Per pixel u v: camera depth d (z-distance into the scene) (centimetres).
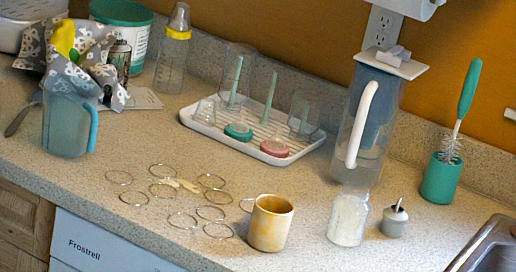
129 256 187.0
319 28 226.9
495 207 213.8
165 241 179.6
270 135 221.4
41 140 197.7
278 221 178.7
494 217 209.0
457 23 212.1
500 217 209.8
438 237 198.1
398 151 223.8
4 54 232.5
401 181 215.8
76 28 221.6
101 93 214.7
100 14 227.9
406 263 187.5
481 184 217.0
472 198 215.4
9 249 203.0
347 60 225.9
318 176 210.5
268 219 178.5
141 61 235.2
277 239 180.4
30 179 190.4
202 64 241.2
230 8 236.0
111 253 188.8
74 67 212.8
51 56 213.5
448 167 206.7
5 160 192.0
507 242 201.3
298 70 230.7
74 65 213.1
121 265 188.5
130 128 212.8
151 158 203.3
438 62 216.3
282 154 212.1
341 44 225.5
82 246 191.7
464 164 217.6
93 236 189.7
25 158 193.7
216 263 175.7
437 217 205.1
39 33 226.4
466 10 210.5
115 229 184.1
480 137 216.5
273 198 184.0
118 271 189.2
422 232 198.6
